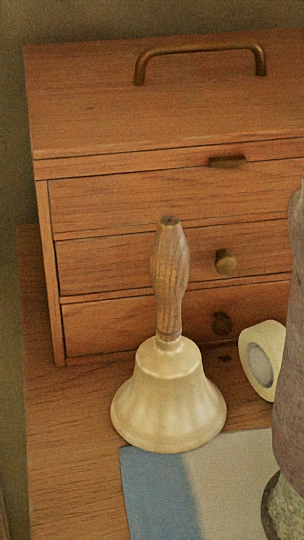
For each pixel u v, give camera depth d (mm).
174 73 609
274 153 549
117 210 555
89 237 566
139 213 560
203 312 622
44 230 555
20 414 957
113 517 524
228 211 571
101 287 592
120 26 703
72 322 607
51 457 563
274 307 631
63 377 623
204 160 543
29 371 628
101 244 570
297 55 633
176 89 587
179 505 527
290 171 559
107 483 545
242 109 562
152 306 610
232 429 582
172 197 556
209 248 587
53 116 556
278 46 647
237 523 517
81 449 568
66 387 615
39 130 540
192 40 657
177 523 516
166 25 709
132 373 626
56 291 587
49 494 539
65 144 525
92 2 687
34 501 534
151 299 606
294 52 638
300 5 718
